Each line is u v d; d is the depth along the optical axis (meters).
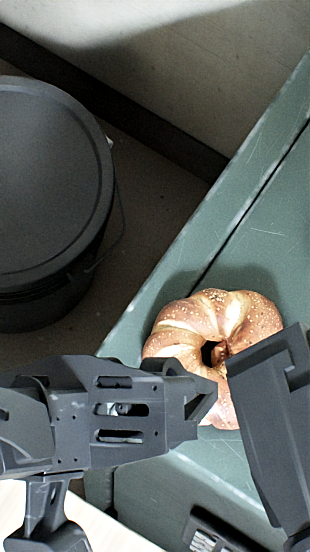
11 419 0.715
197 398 0.838
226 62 1.451
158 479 1.147
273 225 1.073
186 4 1.394
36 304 1.570
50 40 1.671
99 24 1.553
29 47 1.718
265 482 0.628
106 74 1.660
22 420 0.720
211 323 1.017
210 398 0.842
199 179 1.757
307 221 1.075
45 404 0.747
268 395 0.648
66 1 1.552
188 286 1.055
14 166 1.494
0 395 0.715
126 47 1.563
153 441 0.736
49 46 1.689
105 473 1.270
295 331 0.658
